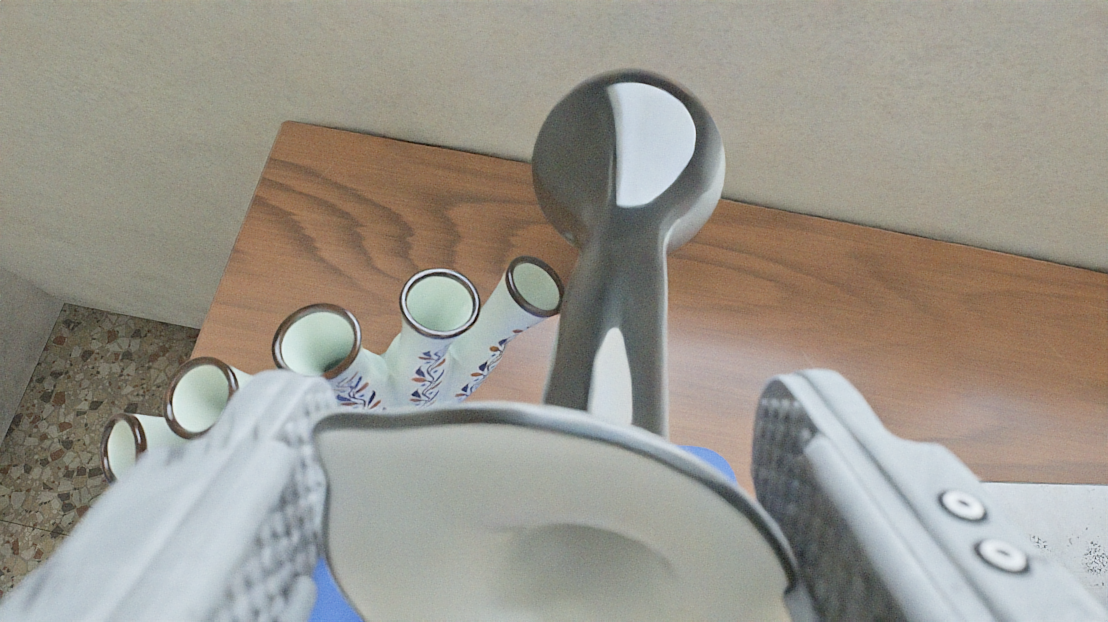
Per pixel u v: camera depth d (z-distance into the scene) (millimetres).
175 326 1187
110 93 502
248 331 418
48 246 894
